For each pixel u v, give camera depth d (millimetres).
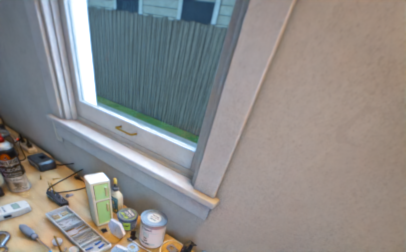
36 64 887
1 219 759
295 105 414
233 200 624
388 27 301
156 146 776
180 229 861
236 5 431
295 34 363
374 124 361
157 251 774
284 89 412
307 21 347
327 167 435
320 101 388
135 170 823
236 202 621
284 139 457
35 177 1001
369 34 315
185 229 840
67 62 830
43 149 1314
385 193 399
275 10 352
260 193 558
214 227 732
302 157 454
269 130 466
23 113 1221
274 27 364
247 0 379
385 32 305
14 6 781
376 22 305
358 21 315
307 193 485
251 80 425
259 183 545
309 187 476
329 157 424
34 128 1235
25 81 1017
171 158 760
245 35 394
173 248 798
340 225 477
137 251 758
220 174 587
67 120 962
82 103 916
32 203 860
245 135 504
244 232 661
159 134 753
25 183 900
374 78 334
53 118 959
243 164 546
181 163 743
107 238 782
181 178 718
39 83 949
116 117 828
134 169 824
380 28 306
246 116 467
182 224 836
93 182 672
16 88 1113
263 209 577
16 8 780
